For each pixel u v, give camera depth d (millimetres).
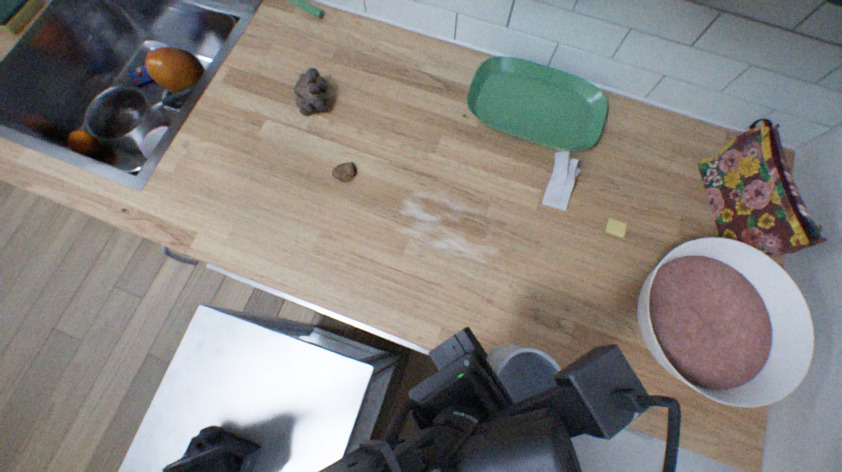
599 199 664
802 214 531
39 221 1596
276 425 653
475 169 680
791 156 690
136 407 1389
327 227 648
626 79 693
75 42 837
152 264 1544
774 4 494
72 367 1428
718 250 552
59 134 868
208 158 685
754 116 664
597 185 672
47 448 1347
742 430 558
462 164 683
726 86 635
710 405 568
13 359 1434
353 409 661
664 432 558
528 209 658
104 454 1343
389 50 754
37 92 801
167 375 675
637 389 227
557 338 596
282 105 717
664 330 535
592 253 636
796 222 527
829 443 471
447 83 732
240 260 631
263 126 704
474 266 629
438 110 715
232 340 693
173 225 648
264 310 1493
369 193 666
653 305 545
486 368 308
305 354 687
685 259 566
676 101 697
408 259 632
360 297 614
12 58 747
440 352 334
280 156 686
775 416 555
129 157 886
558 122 701
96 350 1446
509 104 712
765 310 545
